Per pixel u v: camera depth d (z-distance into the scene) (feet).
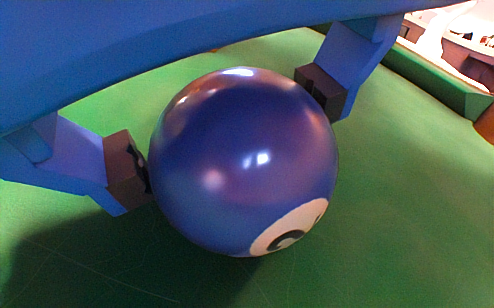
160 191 0.189
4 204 0.238
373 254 0.303
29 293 0.183
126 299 0.207
